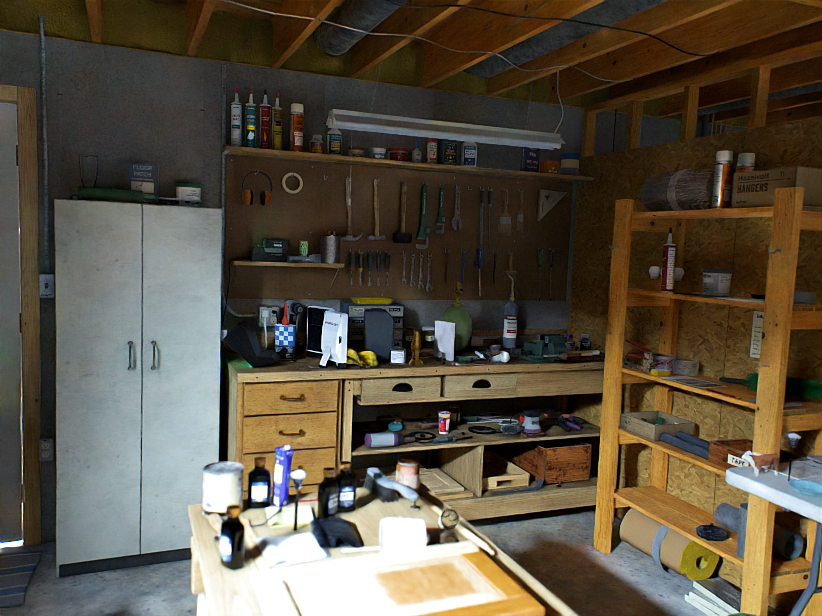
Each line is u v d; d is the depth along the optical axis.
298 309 3.449
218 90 3.446
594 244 4.110
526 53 3.189
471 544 1.708
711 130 4.575
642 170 3.734
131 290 2.997
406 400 3.329
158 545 3.149
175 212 3.030
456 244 3.981
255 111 3.405
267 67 3.540
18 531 3.333
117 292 2.977
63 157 3.229
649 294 3.205
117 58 3.269
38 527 3.337
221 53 3.464
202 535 1.794
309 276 3.683
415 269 3.903
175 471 3.142
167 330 3.067
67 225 2.882
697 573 3.156
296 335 3.690
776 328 2.543
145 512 3.113
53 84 3.186
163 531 3.151
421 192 3.869
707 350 3.321
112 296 2.972
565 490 3.727
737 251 3.161
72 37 3.228
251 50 3.489
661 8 2.710
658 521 3.160
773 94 3.882
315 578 1.528
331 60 3.646
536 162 4.009
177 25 3.345
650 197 3.282
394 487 2.011
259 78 3.512
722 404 3.240
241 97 3.489
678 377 3.178
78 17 3.202
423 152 3.876
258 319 3.587
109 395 3.008
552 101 4.112
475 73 3.624
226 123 3.475
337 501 1.926
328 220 3.690
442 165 3.722
